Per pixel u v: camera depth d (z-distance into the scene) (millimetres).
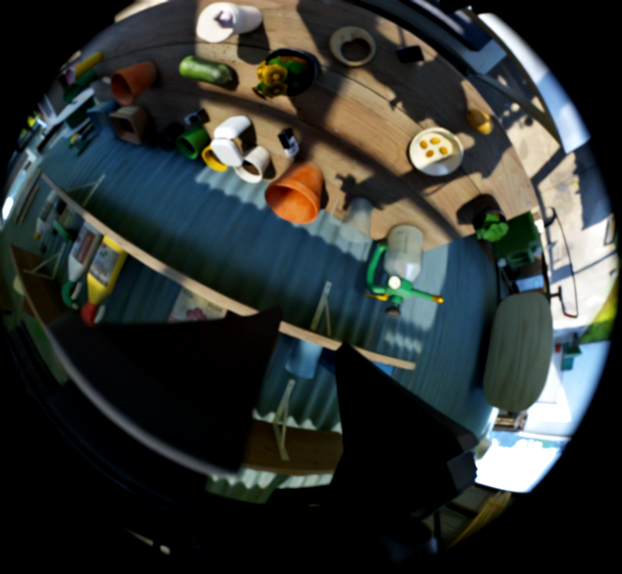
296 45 154
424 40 238
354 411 61
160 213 446
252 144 423
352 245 643
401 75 156
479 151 194
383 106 226
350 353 85
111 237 219
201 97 282
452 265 853
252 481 330
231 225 512
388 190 414
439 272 770
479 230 278
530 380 333
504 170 183
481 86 276
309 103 271
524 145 335
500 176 201
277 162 465
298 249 572
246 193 547
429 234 484
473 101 124
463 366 737
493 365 637
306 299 535
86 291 311
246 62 194
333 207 572
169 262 435
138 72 130
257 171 457
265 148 424
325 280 581
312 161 423
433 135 226
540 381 263
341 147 352
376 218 535
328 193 518
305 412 456
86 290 312
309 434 399
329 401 487
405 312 658
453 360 707
